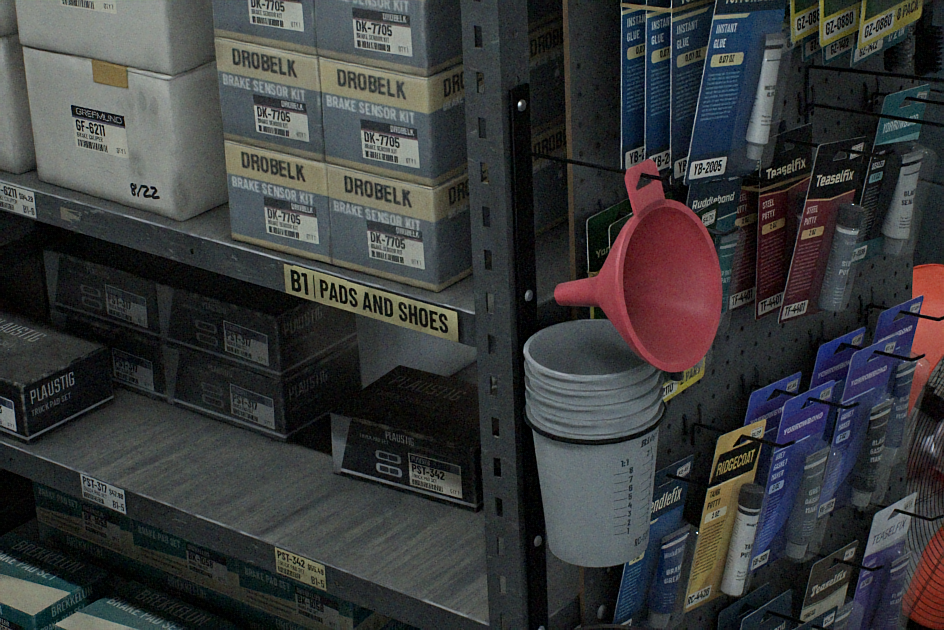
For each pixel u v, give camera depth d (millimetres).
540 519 2081
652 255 1941
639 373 1932
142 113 2222
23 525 3072
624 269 1943
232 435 2503
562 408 1938
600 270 1915
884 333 2450
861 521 2589
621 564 2204
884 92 2422
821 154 2138
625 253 1852
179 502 2371
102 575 2685
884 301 2522
